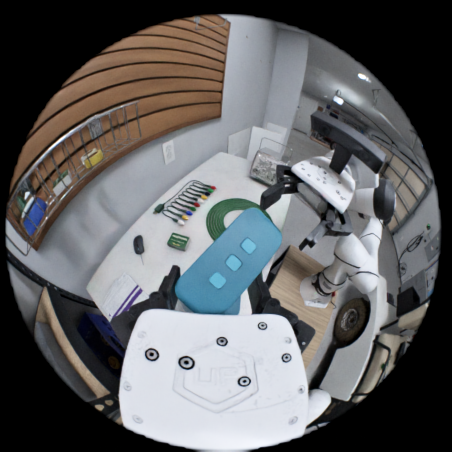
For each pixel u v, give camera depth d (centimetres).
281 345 5.5
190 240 50.2
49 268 16.9
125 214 48.9
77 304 29.9
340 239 35.8
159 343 5.1
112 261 41.9
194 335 5.9
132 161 40.2
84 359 8.6
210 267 12.5
